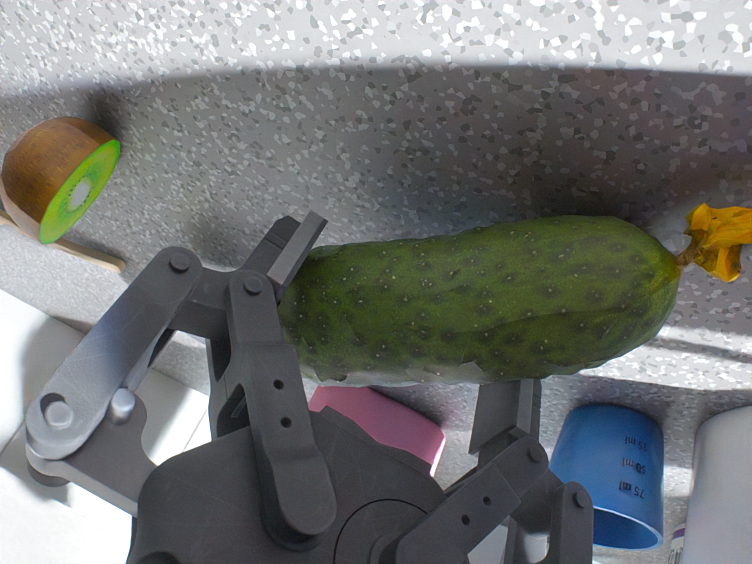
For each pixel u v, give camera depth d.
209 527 0.096
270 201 0.219
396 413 0.321
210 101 0.186
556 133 0.144
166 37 0.169
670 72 0.117
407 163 0.174
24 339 0.501
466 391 0.283
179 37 0.167
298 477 0.103
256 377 0.115
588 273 0.135
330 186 0.198
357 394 0.322
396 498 0.120
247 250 0.257
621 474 0.212
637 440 0.223
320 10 0.141
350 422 0.128
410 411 0.325
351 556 0.106
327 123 0.174
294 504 0.099
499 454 0.146
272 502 0.100
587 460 0.222
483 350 0.148
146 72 0.186
